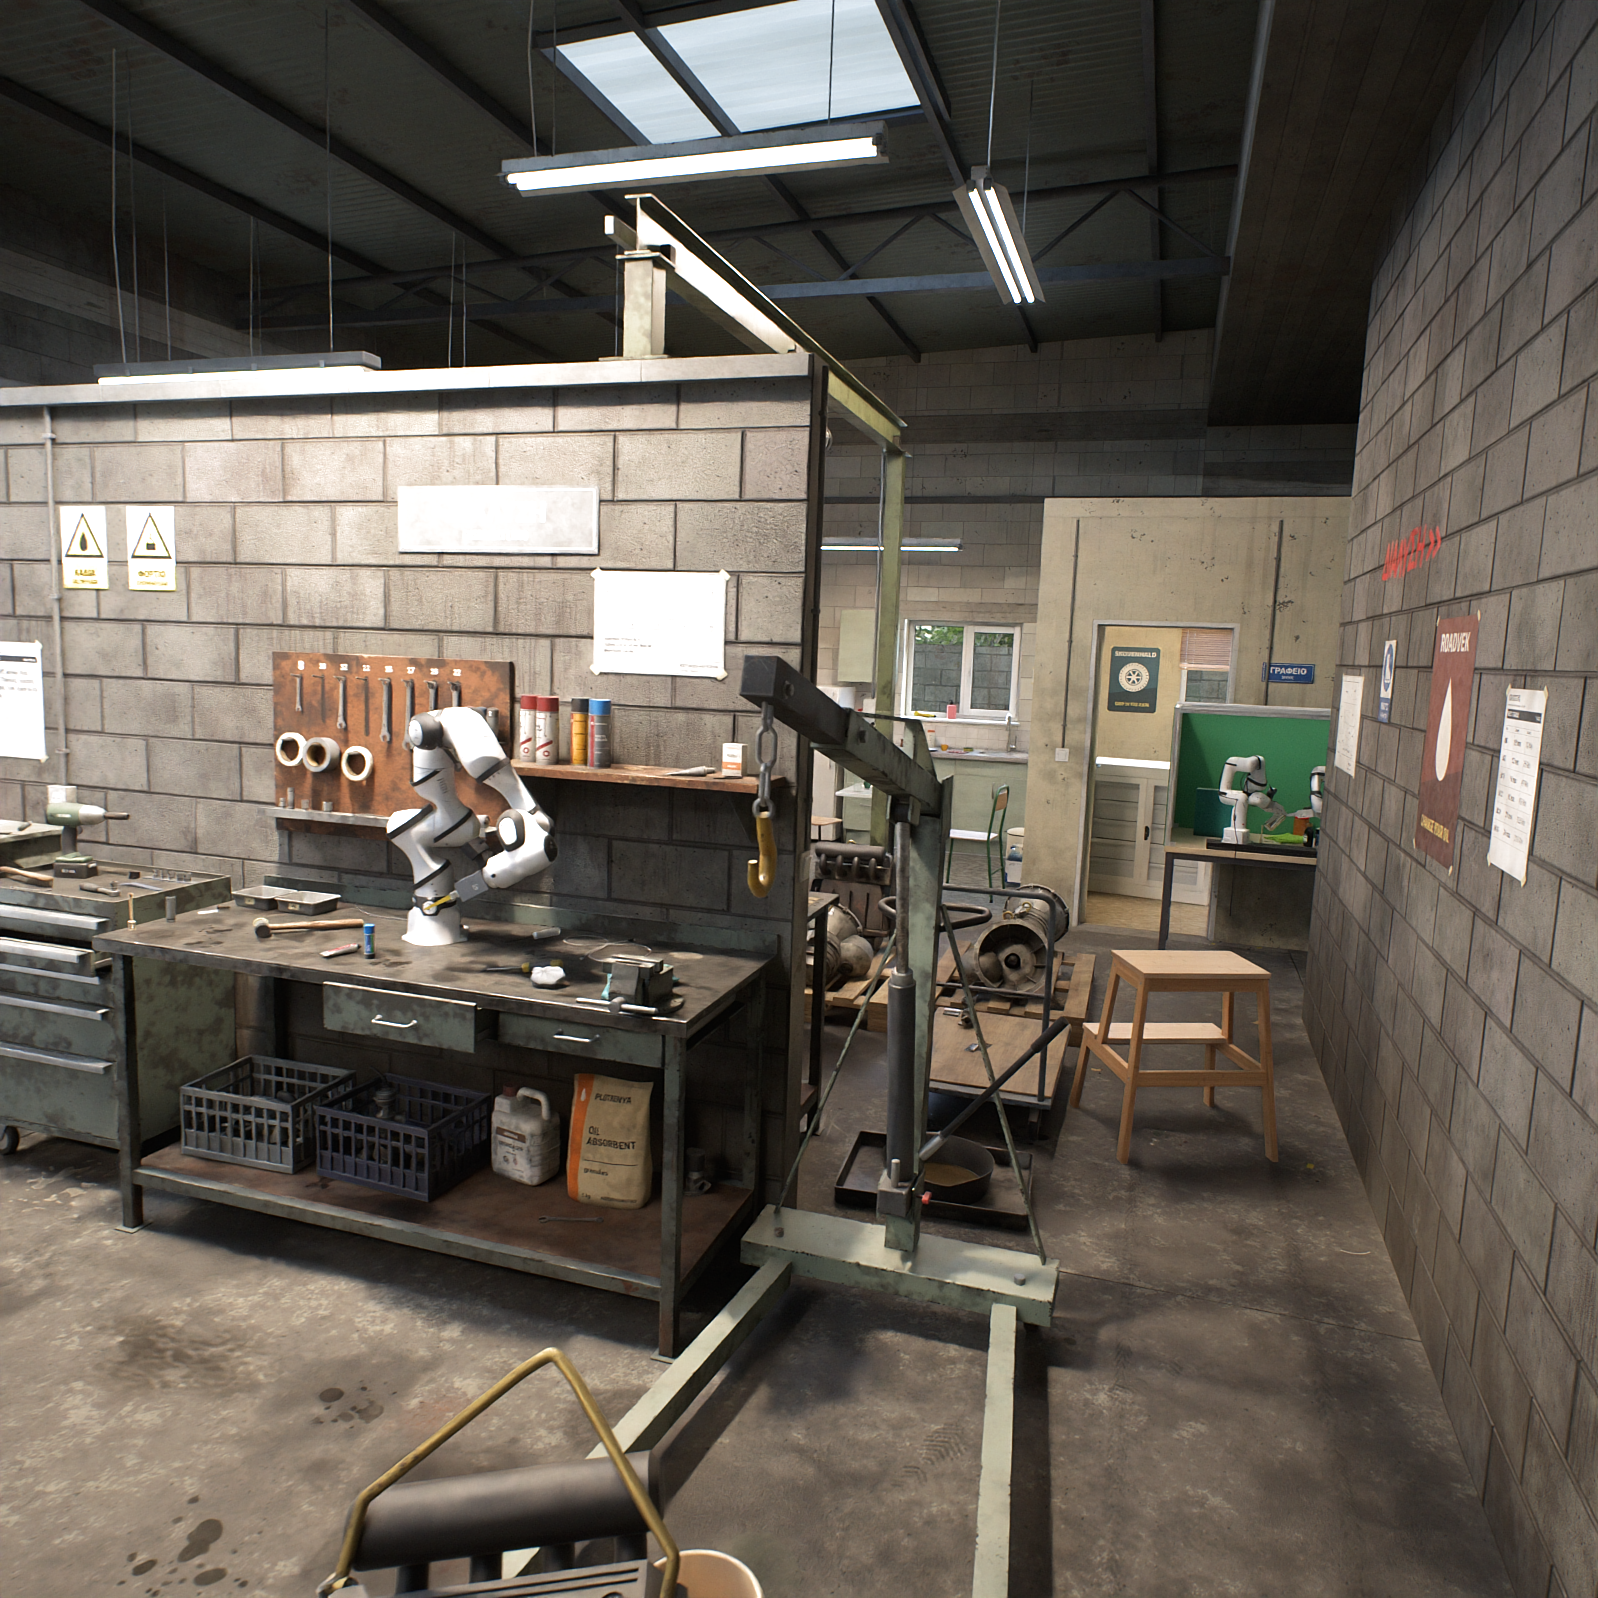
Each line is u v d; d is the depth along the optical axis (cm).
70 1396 267.3
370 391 354.3
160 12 495.7
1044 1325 290.0
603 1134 324.8
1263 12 437.0
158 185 676.1
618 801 348.4
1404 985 360.8
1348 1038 450.4
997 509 1041.8
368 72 545.8
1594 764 216.7
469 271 778.8
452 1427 136.7
